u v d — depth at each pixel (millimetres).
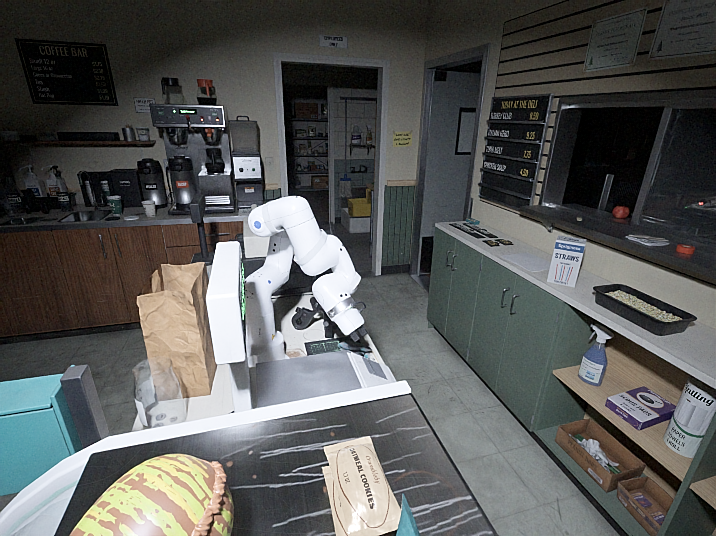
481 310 2312
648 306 1499
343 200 6044
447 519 377
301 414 505
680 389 1553
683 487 1277
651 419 1474
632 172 2245
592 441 1813
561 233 2106
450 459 443
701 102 1441
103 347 2781
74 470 446
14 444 493
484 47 2595
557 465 1908
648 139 4545
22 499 443
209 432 473
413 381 2496
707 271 1317
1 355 2664
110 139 2869
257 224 927
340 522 349
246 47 3051
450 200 3937
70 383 505
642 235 1622
